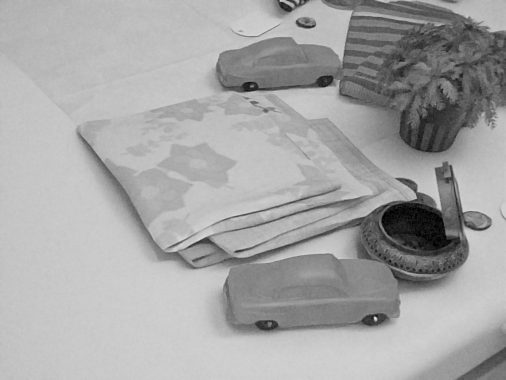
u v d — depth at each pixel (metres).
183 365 0.451
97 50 0.697
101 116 0.624
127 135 0.587
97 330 0.465
